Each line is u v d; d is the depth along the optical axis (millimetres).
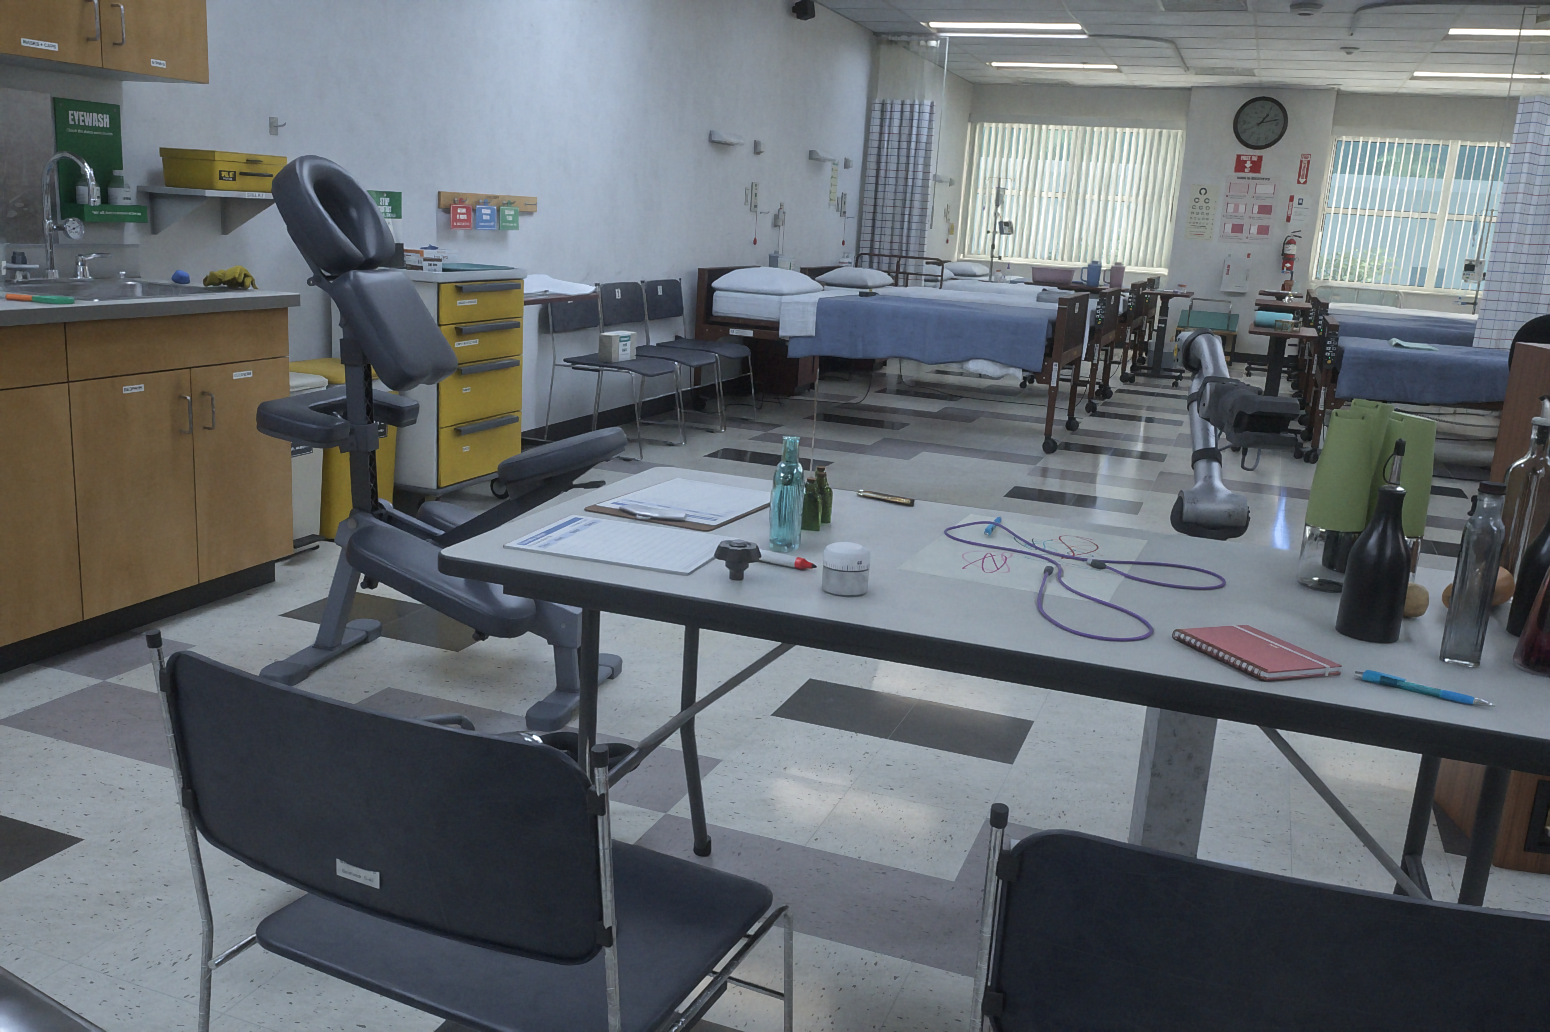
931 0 8922
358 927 1410
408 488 4844
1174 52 10542
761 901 1510
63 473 3199
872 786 2886
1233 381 2198
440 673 3393
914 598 1717
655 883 1538
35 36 3255
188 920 2201
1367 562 1642
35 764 2735
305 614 3786
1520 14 8035
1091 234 13971
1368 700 1440
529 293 5474
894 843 2630
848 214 10682
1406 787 3064
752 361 8765
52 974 2031
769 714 3260
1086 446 7587
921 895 2435
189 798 1297
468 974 1340
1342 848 2733
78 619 3302
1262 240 13058
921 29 10313
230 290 3761
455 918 1158
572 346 6693
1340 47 9852
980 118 14069
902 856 2579
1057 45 10732
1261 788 3007
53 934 2136
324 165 3176
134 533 3432
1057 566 1921
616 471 6052
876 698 3414
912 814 2763
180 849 2429
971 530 2114
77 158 3517
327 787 1166
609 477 5912
